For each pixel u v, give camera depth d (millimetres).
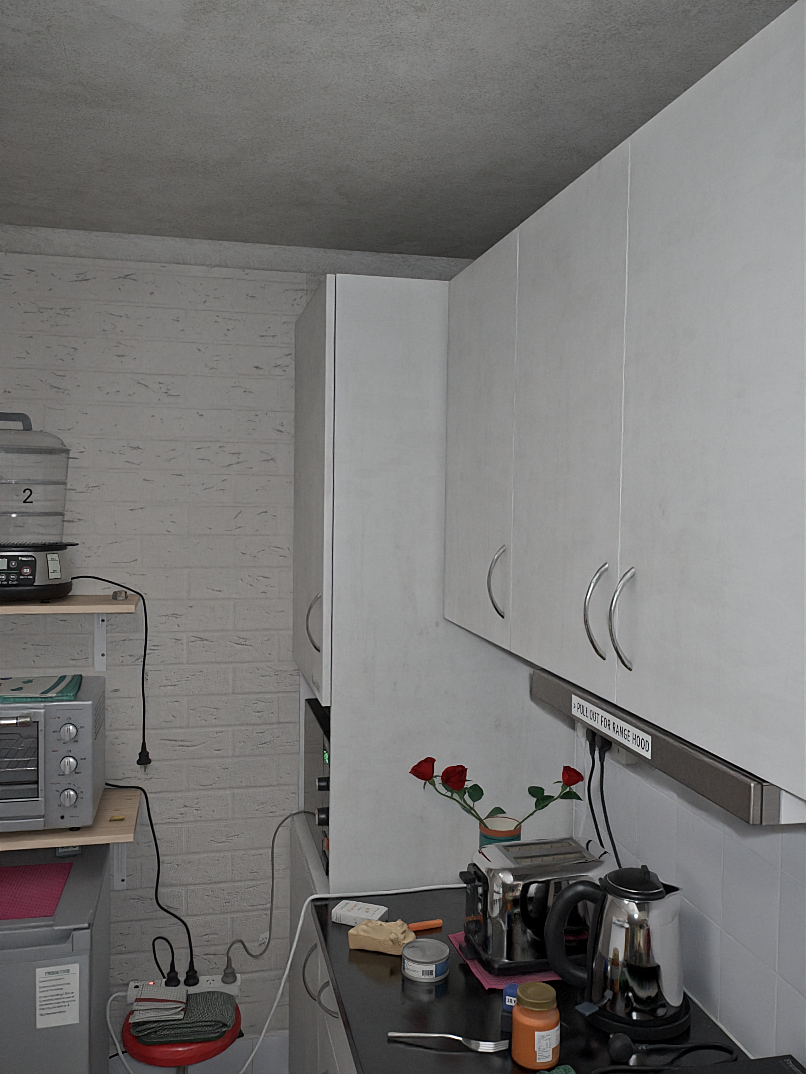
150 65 1439
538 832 2124
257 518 2553
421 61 1411
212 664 2548
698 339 1021
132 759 2511
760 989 1439
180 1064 2152
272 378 2545
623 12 1261
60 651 2455
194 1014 2197
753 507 921
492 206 2115
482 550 1771
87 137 1738
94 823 2233
